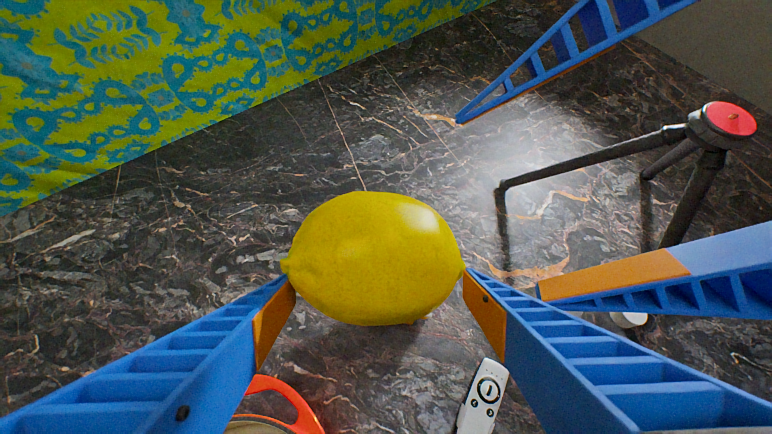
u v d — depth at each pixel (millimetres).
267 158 609
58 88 461
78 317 468
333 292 128
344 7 625
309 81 710
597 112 670
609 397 66
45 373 433
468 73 727
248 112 667
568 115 665
